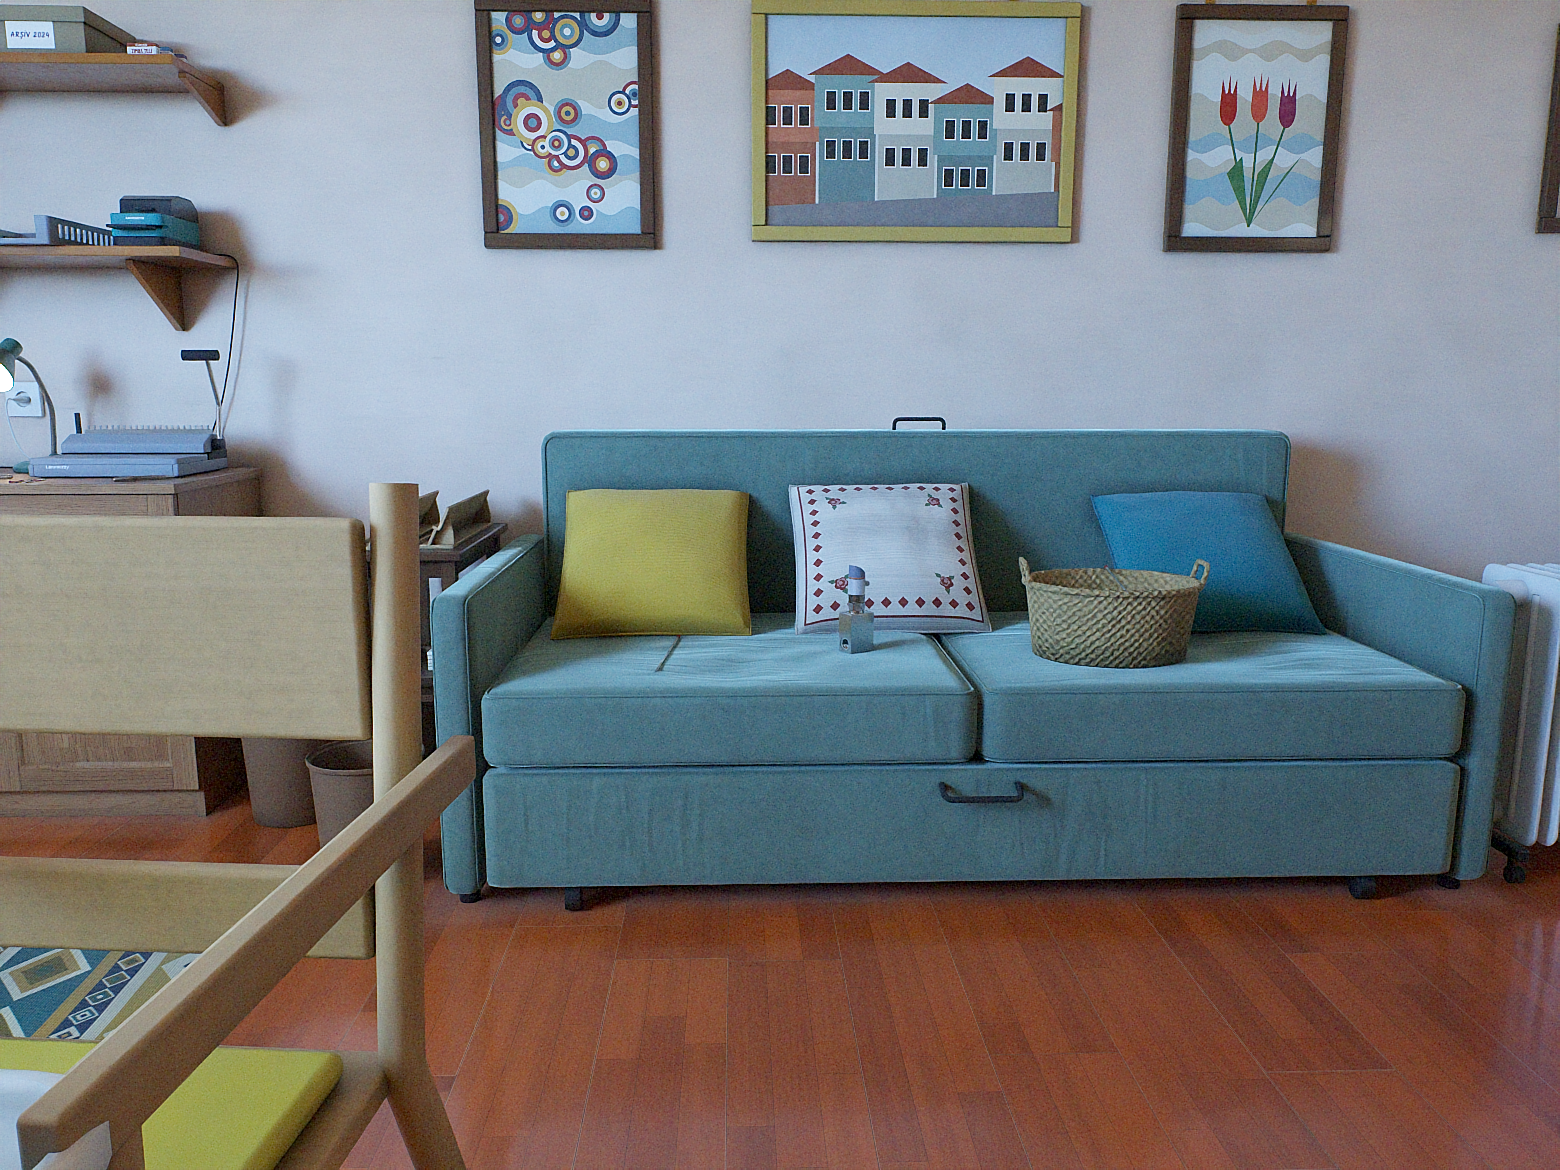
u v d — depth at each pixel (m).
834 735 2.092
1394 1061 1.691
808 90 2.825
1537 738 2.245
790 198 2.867
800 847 2.133
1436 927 2.105
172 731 0.730
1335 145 2.880
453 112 2.821
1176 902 2.205
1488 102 2.901
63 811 2.633
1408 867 2.184
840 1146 1.502
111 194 2.827
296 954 0.513
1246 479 2.798
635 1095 1.609
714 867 2.135
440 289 2.892
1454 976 1.932
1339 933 2.082
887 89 2.831
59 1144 0.362
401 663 0.713
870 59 2.817
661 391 2.955
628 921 2.126
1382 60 2.875
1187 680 2.142
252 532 0.703
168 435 2.757
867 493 2.671
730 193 2.876
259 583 0.709
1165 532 2.603
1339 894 2.240
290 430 2.940
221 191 2.835
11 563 0.718
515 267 2.889
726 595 2.501
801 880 2.147
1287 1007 1.836
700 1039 1.746
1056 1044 1.733
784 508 2.762
